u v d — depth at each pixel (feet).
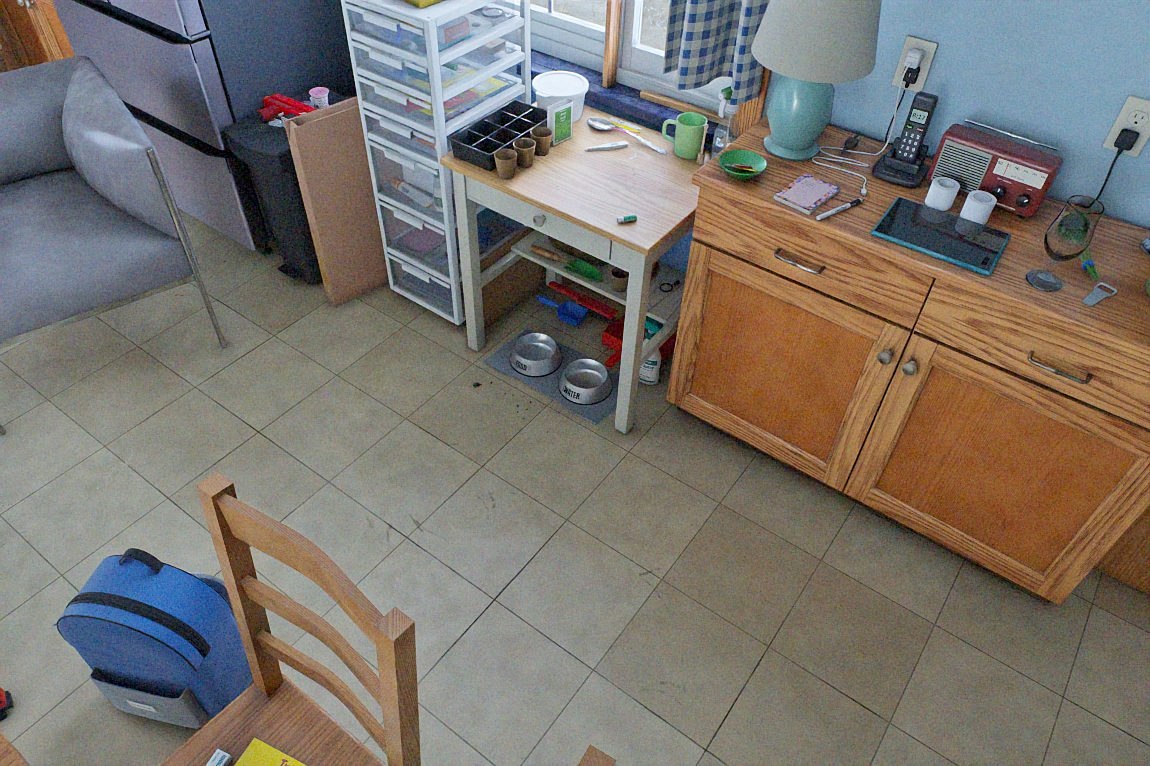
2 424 7.852
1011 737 5.968
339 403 8.159
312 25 8.745
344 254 8.871
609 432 7.976
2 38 11.067
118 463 7.552
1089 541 5.840
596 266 8.348
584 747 5.840
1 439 7.719
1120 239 5.582
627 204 6.686
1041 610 6.713
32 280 7.147
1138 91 5.300
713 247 6.414
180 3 7.492
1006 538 6.316
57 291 7.262
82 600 5.095
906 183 5.953
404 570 6.827
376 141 7.820
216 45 7.958
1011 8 5.463
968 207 5.629
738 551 7.043
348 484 7.447
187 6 7.557
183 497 7.298
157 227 7.628
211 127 8.383
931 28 5.828
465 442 7.839
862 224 5.632
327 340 8.812
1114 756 5.890
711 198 6.124
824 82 5.531
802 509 7.377
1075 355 5.120
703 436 7.970
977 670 6.329
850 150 6.332
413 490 7.418
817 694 6.160
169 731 5.846
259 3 8.131
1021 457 5.819
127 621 4.974
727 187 5.931
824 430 6.824
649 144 7.338
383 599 6.632
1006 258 5.392
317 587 6.694
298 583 6.716
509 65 7.568
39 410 7.991
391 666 3.182
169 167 9.524
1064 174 5.848
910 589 6.821
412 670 3.307
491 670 6.229
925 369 5.848
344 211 8.559
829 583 6.842
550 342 8.688
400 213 8.190
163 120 8.936
